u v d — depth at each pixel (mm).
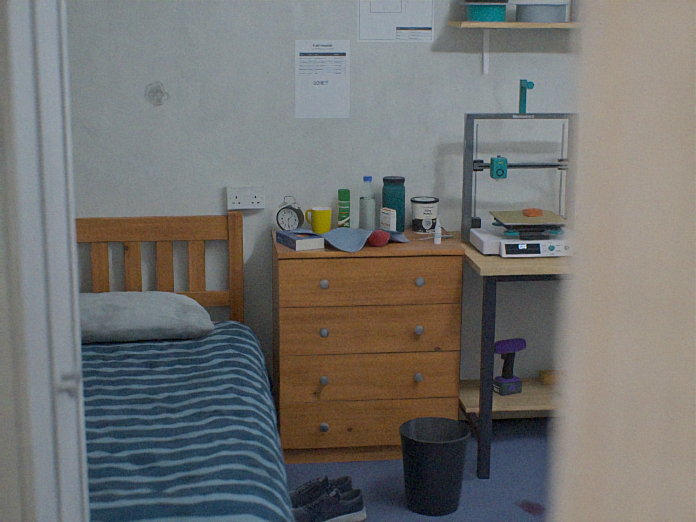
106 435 3235
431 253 4240
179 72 4424
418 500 3960
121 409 3430
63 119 2240
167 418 3359
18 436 1721
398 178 4487
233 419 3298
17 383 1703
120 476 2954
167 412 3408
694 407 574
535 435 4694
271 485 2919
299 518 3839
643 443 589
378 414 4366
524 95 4337
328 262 4214
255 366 3845
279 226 4464
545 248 4208
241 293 4573
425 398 4376
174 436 3217
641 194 569
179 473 2958
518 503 4066
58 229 2154
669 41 545
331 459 4414
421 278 4238
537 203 4707
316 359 4290
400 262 4246
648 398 581
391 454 4439
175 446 3150
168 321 4054
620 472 606
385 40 4488
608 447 624
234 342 4035
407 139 4585
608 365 621
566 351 694
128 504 2754
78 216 4499
